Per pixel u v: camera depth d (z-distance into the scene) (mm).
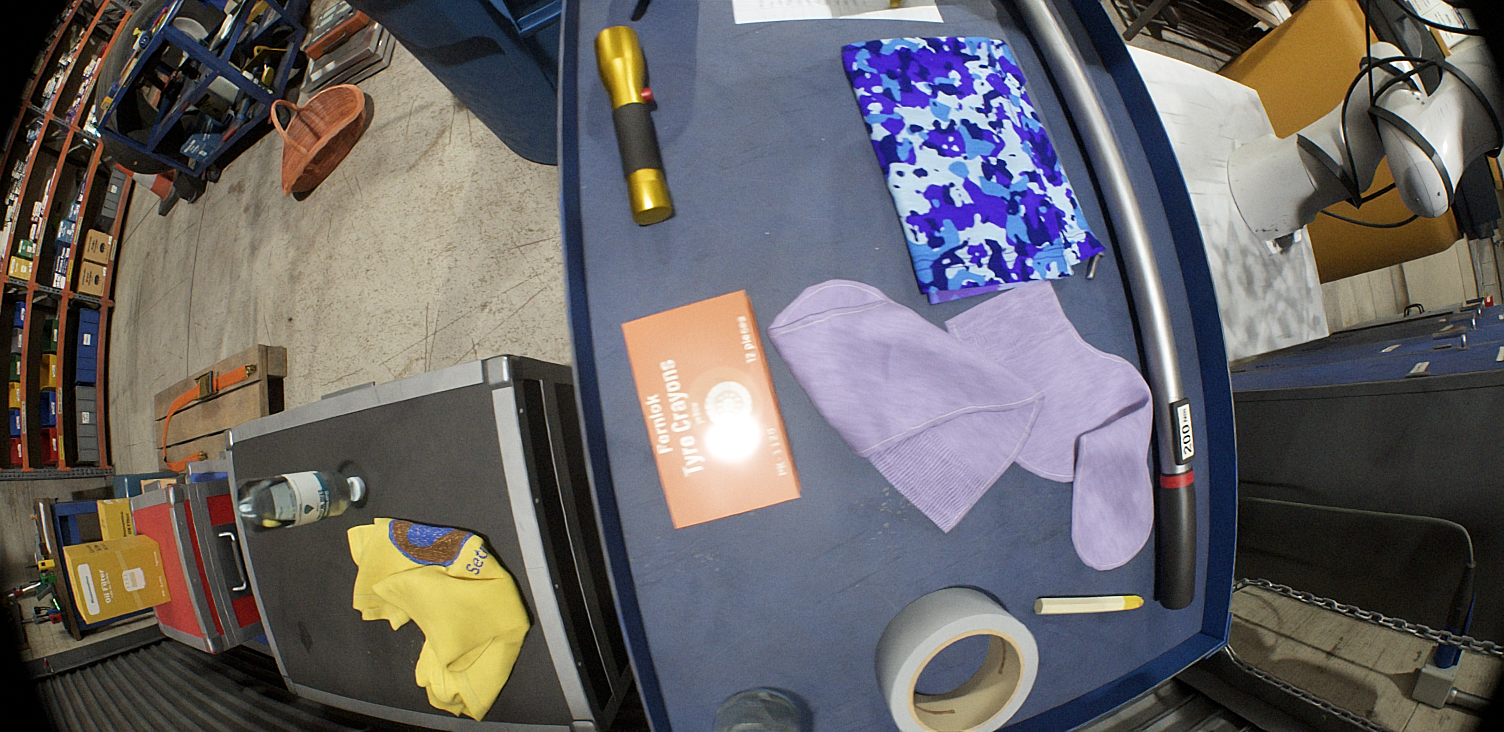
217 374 999
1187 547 278
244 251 1172
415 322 1164
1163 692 595
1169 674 272
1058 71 314
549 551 546
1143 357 319
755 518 309
